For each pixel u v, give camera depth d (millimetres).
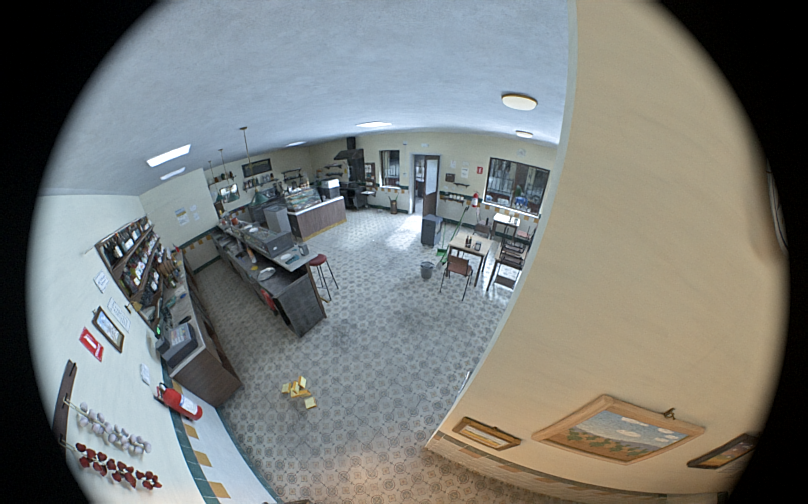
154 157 794
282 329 2765
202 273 4060
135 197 1606
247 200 6041
